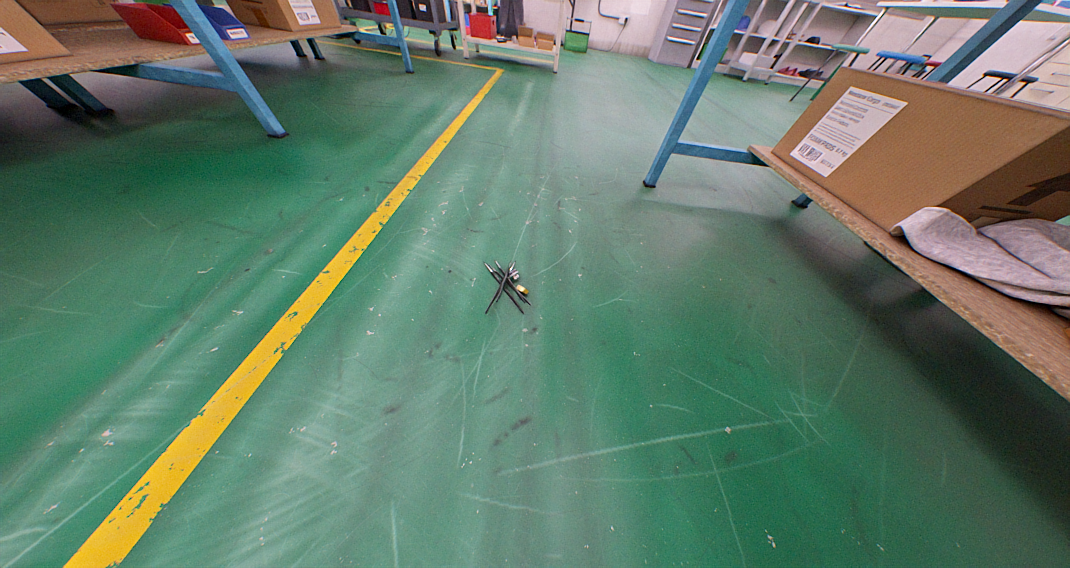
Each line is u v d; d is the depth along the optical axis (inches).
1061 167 14.98
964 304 14.69
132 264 17.63
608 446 13.67
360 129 36.54
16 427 11.43
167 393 12.93
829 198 22.75
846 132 22.58
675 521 11.94
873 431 15.91
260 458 11.70
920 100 18.37
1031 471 15.41
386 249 21.41
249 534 10.15
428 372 15.13
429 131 38.96
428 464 12.27
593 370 16.43
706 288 22.83
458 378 15.10
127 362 13.64
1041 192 16.34
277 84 44.89
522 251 23.24
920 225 17.31
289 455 11.89
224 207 22.49
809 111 25.83
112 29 31.83
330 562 9.92
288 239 20.86
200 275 17.68
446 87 56.22
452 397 14.37
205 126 31.81
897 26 129.56
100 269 17.09
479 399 14.47
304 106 39.74
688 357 17.89
